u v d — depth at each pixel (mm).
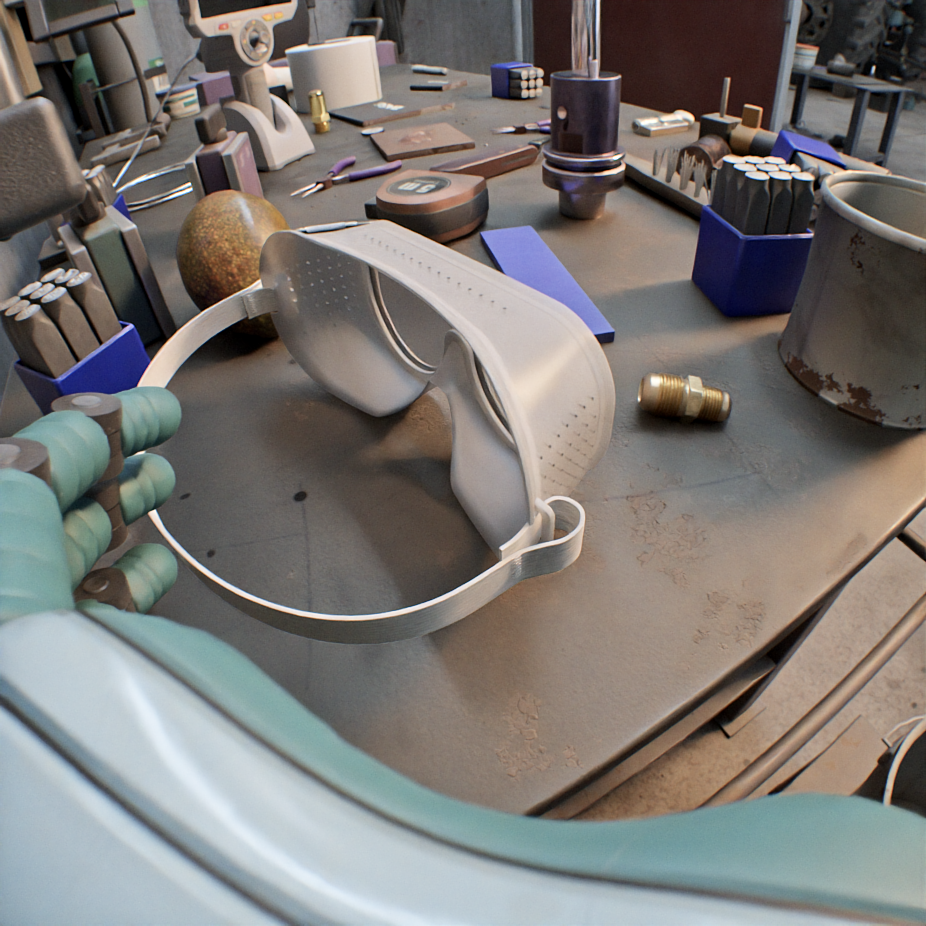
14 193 67
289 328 263
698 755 896
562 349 156
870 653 382
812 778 580
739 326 295
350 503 223
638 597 183
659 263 354
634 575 189
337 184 528
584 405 157
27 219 71
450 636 179
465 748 152
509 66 768
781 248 273
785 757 338
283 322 261
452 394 223
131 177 696
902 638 384
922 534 1163
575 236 391
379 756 152
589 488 219
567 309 164
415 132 635
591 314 299
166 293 385
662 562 192
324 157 616
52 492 67
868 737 601
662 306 314
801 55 2783
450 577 195
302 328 264
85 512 87
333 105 844
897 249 185
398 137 623
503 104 770
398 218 374
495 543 196
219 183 402
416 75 1087
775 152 416
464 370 223
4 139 64
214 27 480
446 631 180
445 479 229
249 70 547
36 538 51
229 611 190
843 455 220
